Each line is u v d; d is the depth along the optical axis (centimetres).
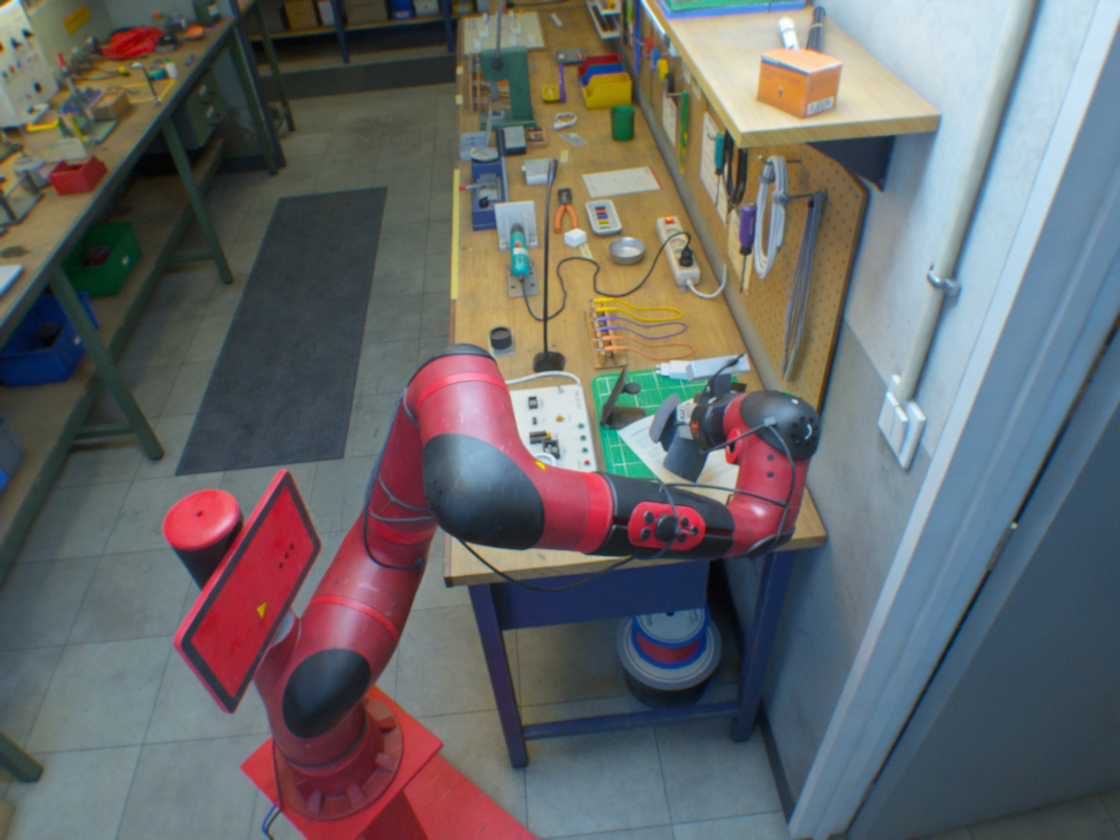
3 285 203.3
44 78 302.5
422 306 337.1
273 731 107.2
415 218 396.0
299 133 490.1
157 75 322.6
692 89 186.4
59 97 320.3
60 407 263.1
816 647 142.2
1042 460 90.6
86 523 256.8
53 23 337.9
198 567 84.9
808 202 114.8
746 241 142.1
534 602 151.6
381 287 350.5
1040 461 89.8
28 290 205.4
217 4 391.2
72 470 276.1
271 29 581.7
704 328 173.7
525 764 187.3
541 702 200.7
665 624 185.5
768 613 150.5
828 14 107.2
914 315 92.9
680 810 178.7
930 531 97.2
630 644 193.4
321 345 320.7
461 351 83.7
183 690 209.4
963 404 84.0
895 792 146.0
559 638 214.1
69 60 331.0
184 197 376.7
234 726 200.9
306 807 119.4
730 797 180.0
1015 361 78.6
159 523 254.7
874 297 103.3
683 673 186.7
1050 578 99.9
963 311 82.0
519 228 193.8
